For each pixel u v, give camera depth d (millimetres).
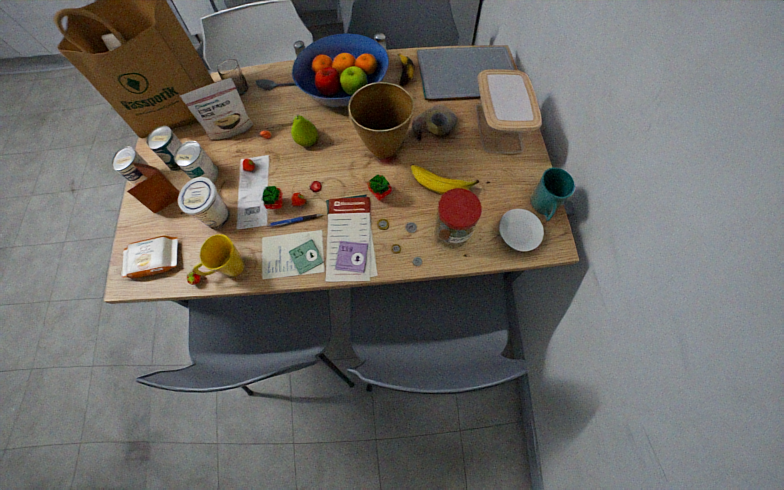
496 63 1058
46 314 1533
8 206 1772
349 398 1409
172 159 902
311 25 2232
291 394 1415
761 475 422
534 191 857
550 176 848
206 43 1192
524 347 1368
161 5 760
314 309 1079
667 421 581
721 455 473
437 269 831
